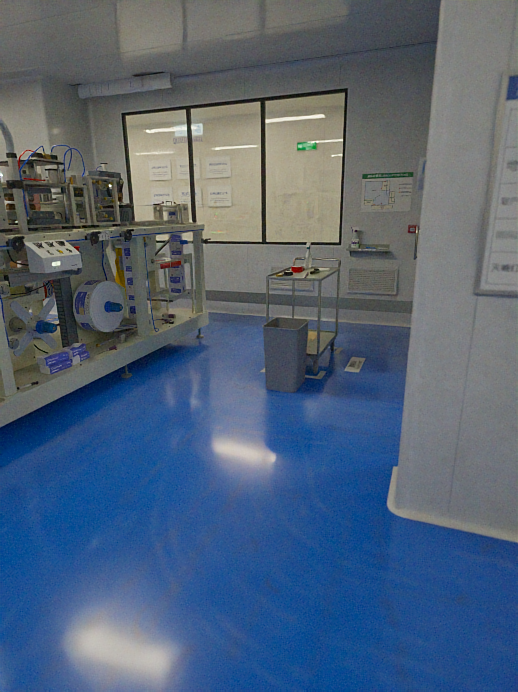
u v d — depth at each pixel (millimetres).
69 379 3179
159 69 5197
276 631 1504
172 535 1958
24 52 4597
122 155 6192
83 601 1630
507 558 1804
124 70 5216
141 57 4789
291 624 1528
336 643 1459
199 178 8288
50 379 3039
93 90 5720
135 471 2447
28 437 2837
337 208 7559
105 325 3735
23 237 2559
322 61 4948
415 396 1909
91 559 1828
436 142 1620
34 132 5642
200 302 4986
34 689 1330
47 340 3224
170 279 4864
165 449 2671
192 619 1552
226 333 5213
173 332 4426
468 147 1588
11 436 2853
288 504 2155
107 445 2726
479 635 1480
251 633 1498
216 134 7959
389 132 4919
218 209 8343
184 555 1843
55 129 5683
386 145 4966
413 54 4637
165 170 8490
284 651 1435
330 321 5715
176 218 4449
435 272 1743
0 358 2666
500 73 1497
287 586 1684
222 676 1360
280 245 5726
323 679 1348
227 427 2934
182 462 2530
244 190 8059
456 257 1701
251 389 3558
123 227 3680
